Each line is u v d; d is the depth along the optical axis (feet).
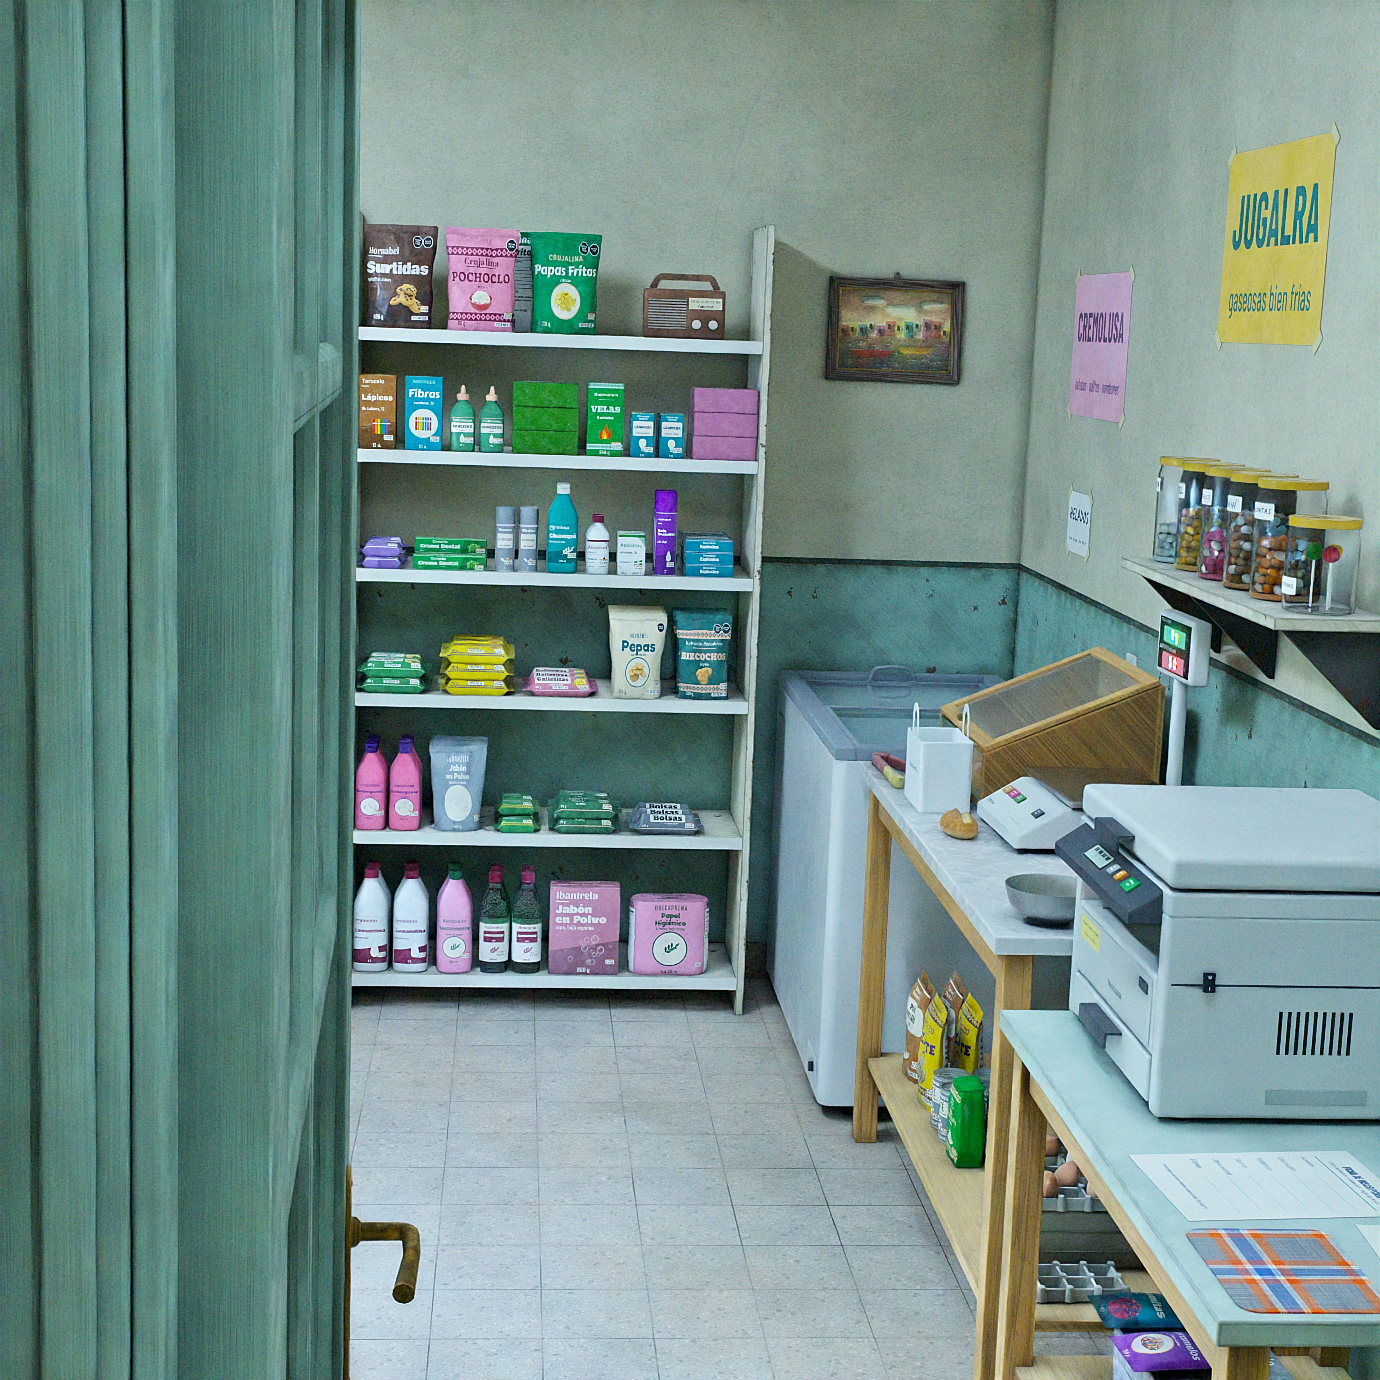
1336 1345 7.829
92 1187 2.872
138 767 2.814
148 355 2.729
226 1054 3.174
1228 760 13.895
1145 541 15.826
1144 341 15.974
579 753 19.678
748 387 19.123
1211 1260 8.273
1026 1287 11.283
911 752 14.574
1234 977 9.606
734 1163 15.684
